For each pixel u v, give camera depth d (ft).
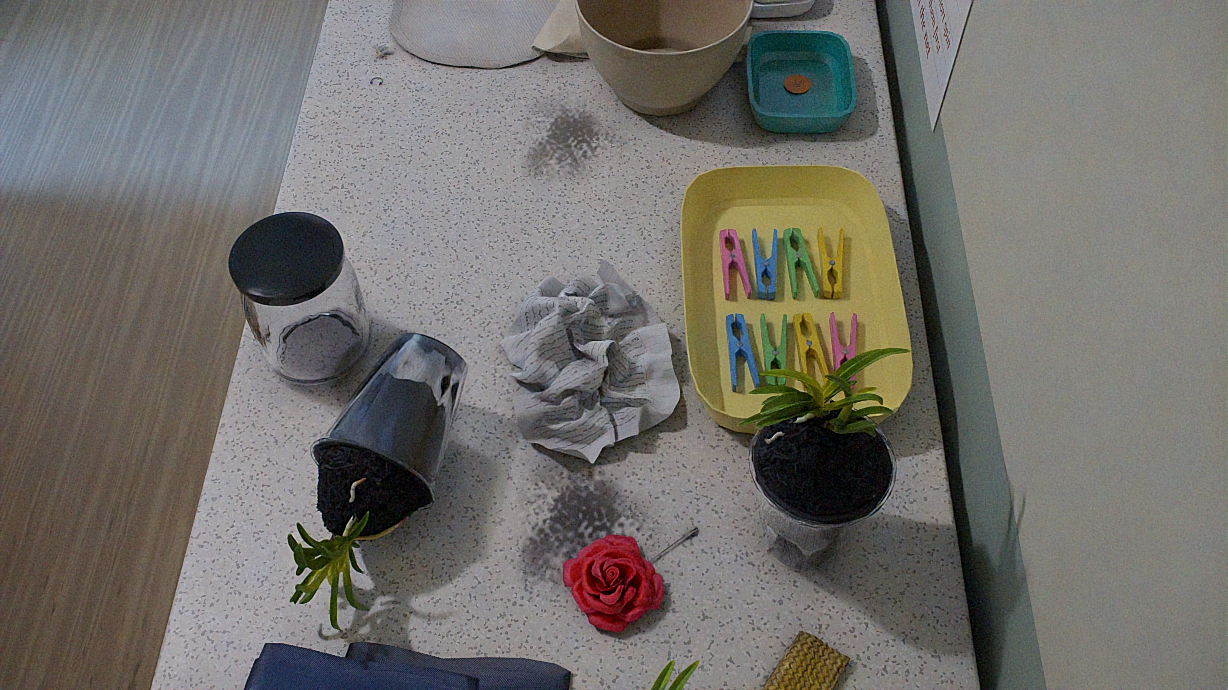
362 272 3.351
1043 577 2.388
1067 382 2.268
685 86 3.469
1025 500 2.508
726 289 3.233
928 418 3.032
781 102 3.688
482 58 3.845
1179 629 1.779
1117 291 2.033
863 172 3.531
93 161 7.750
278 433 3.048
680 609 2.747
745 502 2.904
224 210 7.475
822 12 3.955
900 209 3.444
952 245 3.139
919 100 3.550
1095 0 2.154
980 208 2.882
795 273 3.262
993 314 2.761
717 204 3.445
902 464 2.956
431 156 3.609
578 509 2.900
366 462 2.657
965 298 3.003
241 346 3.211
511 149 3.618
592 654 2.689
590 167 3.568
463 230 3.433
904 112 3.758
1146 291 1.915
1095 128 2.145
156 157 7.759
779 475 2.481
